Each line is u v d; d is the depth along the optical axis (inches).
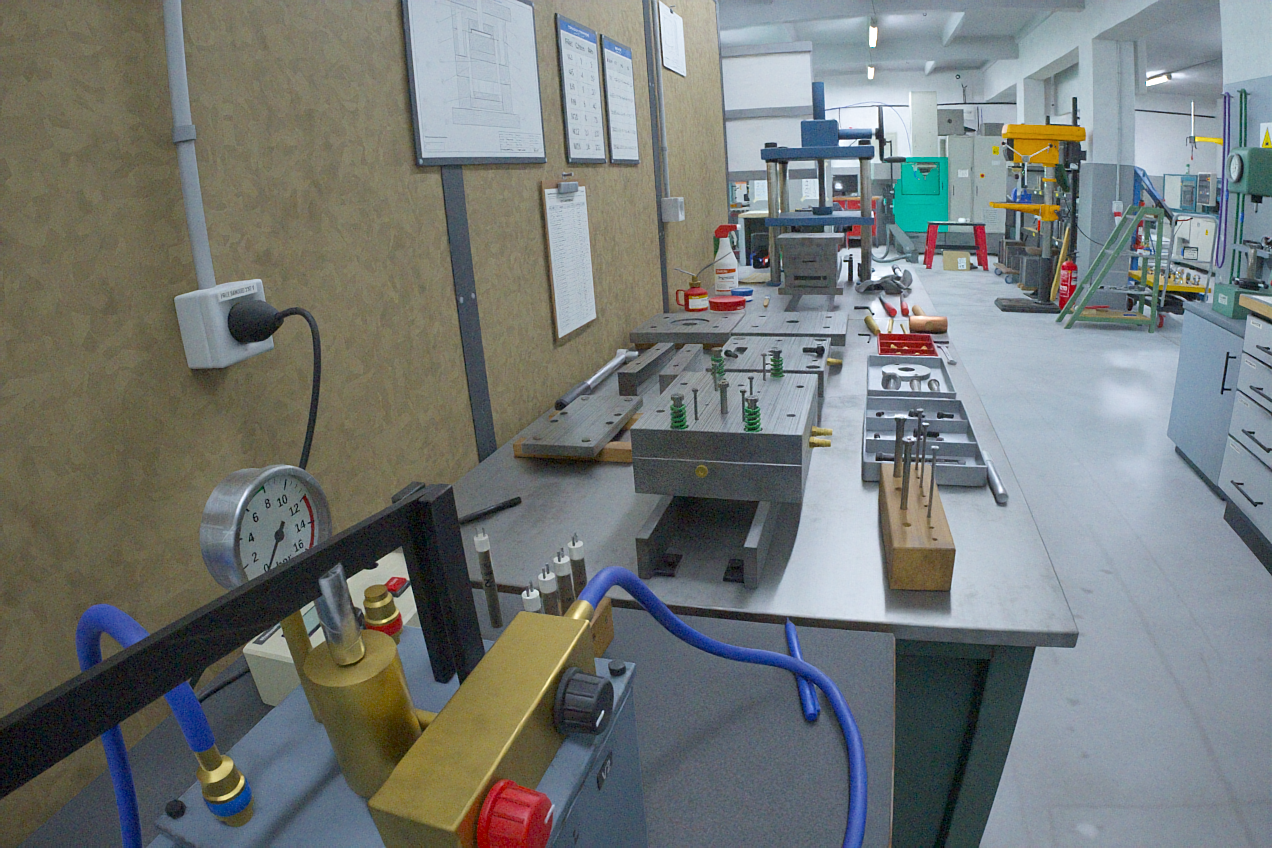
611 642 25.85
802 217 98.69
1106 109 203.63
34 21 15.96
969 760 27.89
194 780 19.14
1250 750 48.44
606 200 65.91
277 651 21.68
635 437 32.42
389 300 36.21
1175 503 93.50
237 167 25.57
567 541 33.59
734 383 37.91
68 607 19.39
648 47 75.82
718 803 18.28
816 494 36.36
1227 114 111.82
